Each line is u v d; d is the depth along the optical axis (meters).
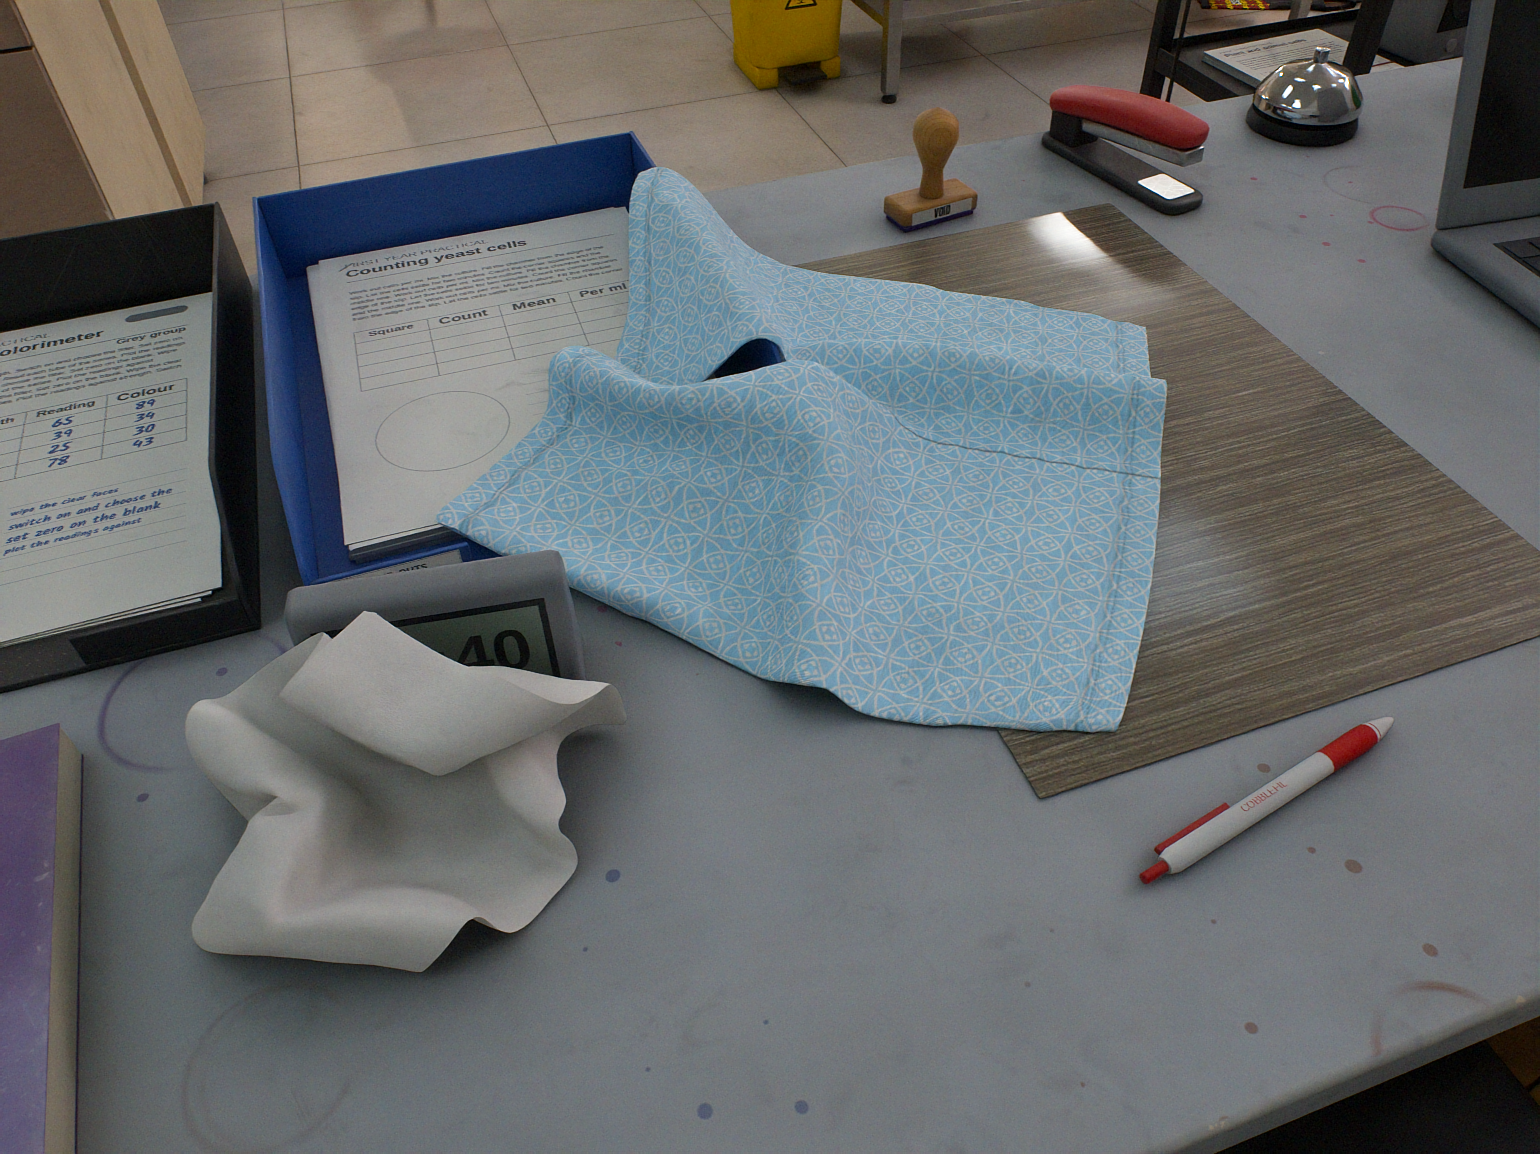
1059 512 0.566
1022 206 0.812
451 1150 0.361
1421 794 0.448
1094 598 0.523
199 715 0.424
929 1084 0.373
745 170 2.582
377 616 0.424
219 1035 0.390
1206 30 3.146
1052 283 0.732
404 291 0.717
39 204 1.562
